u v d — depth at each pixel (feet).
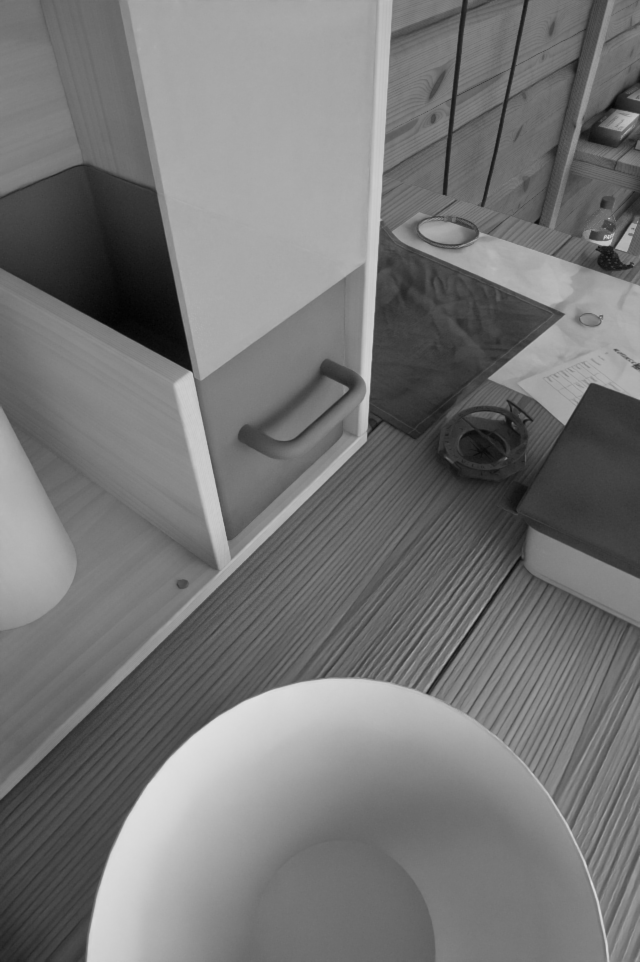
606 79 4.575
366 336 1.249
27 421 1.400
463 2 2.385
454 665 1.132
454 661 1.137
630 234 6.558
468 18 2.831
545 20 3.382
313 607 1.212
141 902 0.763
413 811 0.918
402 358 1.704
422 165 3.081
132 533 1.282
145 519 1.297
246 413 1.084
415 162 3.056
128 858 0.743
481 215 2.248
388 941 0.850
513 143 3.789
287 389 1.155
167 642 1.166
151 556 1.245
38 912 0.887
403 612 1.203
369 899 0.883
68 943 0.863
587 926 0.683
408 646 1.157
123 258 1.571
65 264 1.530
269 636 1.173
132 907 0.745
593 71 4.044
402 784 0.928
